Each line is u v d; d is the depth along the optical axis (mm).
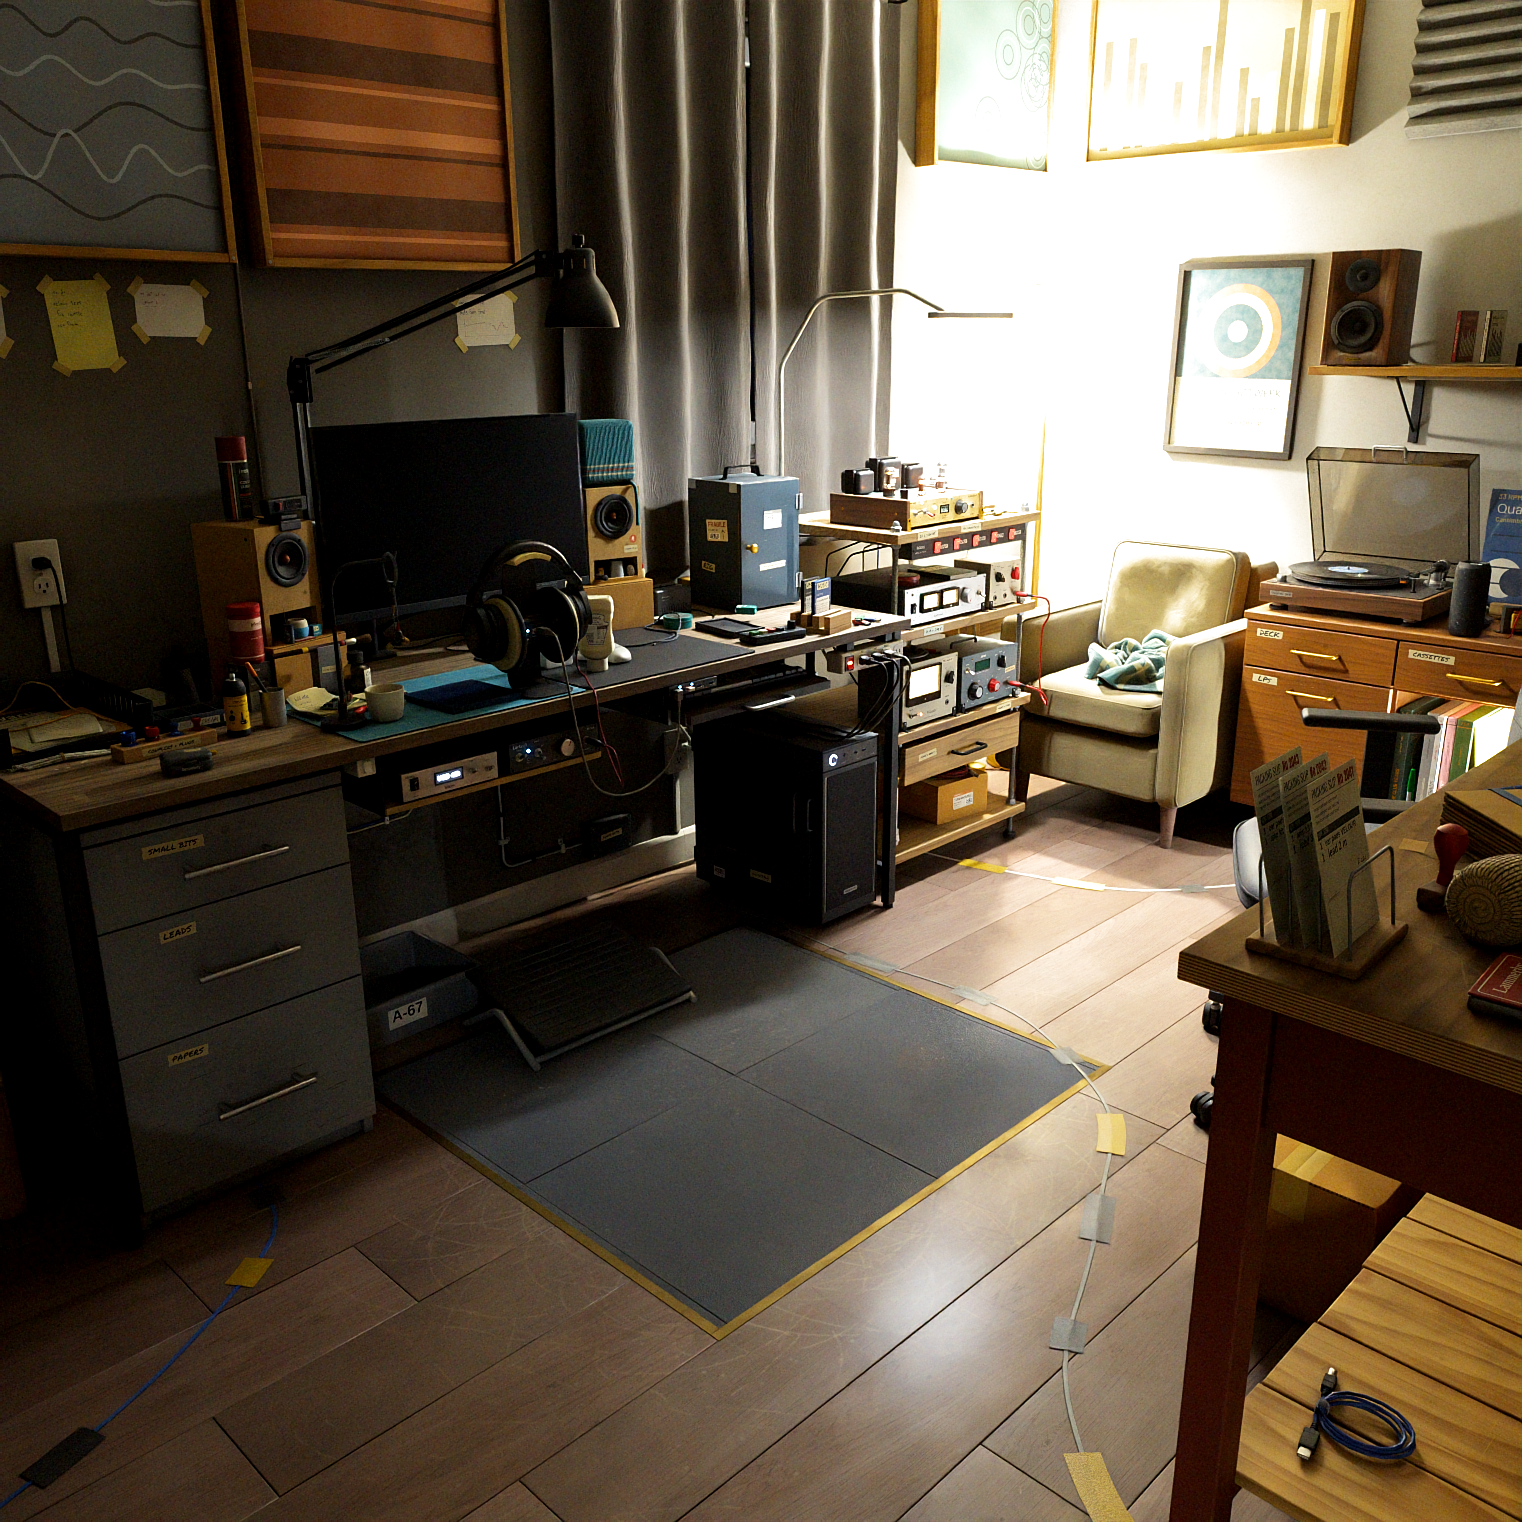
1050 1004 2932
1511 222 3421
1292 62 3643
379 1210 2261
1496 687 3257
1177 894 3499
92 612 2522
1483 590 3268
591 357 3149
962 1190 2299
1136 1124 2485
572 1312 2020
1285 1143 2016
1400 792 3512
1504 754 1722
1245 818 4040
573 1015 2767
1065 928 3306
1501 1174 1070
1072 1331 1968
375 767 2276
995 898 3486
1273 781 1189
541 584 2891
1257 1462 1372
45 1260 2146
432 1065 2711
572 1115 2532
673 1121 2510
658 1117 2524
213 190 2466
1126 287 4178
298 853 2248
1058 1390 1862
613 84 2996
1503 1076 1012
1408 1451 1373
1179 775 3670
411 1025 2819
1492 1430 1409
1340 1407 1441
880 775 3800
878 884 3582
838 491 3842
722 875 3503
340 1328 1992
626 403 3189
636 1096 2594
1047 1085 2617
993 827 3987
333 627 2284
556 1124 2503
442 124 2743
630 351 3170
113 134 2324
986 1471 1731
